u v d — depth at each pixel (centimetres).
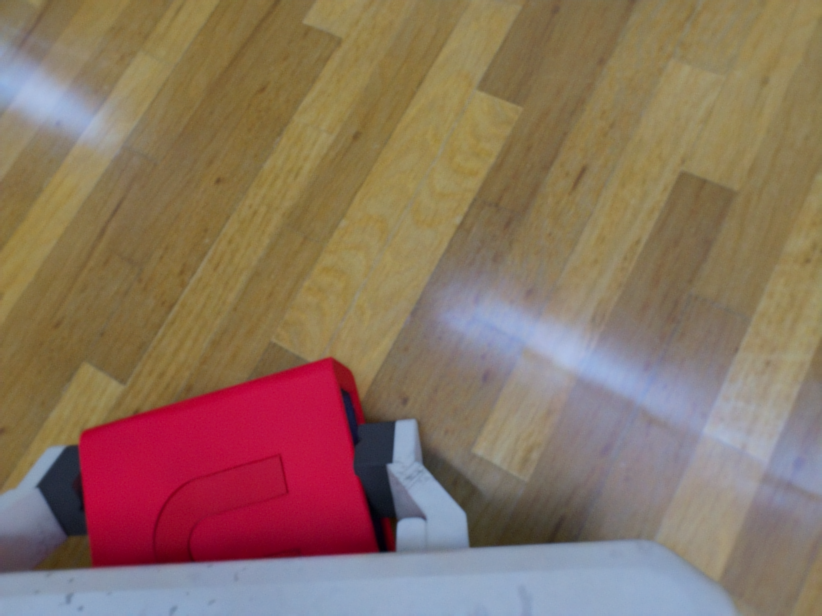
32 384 18.8
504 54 19.5
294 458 14.3
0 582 11.2
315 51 20.5
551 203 17.9
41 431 18.4
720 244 16.9
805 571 14.6
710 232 17.0
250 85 20.6
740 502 15.2
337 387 14.6
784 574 14.6
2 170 21.1
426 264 18.0
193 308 18.7
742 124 17.7
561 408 16.4
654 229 17.3
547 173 18.2
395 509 14.4
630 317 16.8
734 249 16.8
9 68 22.3
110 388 18.4
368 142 19.3
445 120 19.2
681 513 15.3
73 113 21.3
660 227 17.3
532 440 16.3
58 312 19.4
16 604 10.6
